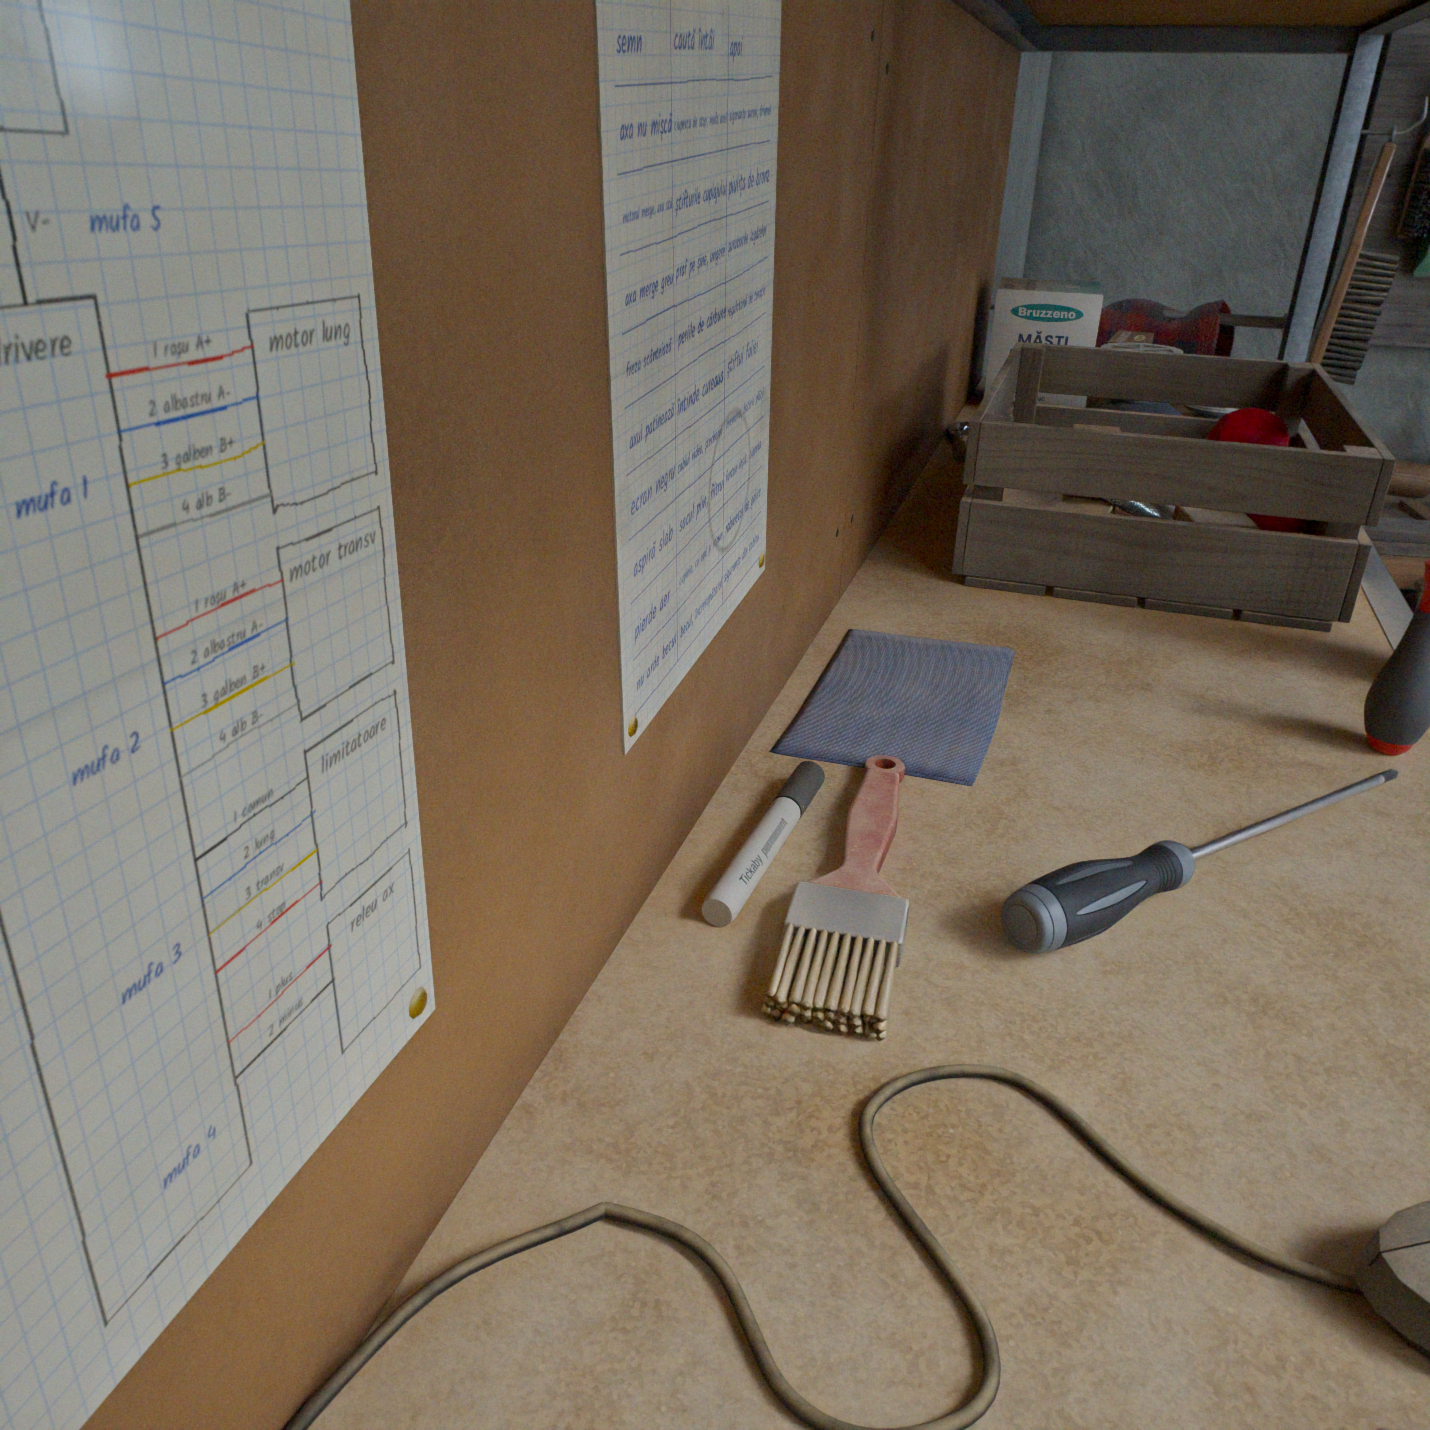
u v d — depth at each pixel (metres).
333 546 0.266
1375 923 0.540
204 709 0.234
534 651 0.381
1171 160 2.438
